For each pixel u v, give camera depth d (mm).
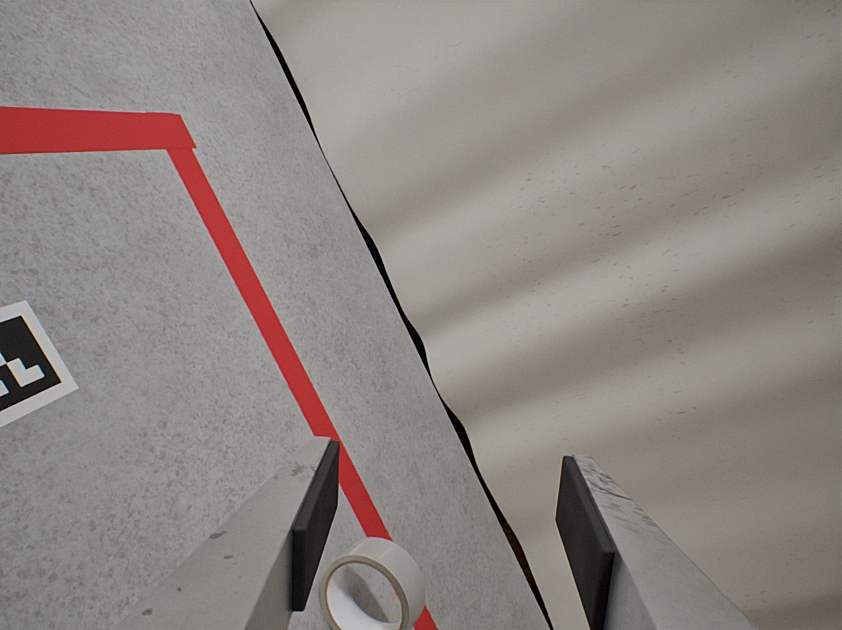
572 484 114
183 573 79
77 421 427
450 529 830
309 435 641
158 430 482
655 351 854
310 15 867
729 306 800
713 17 718
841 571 841
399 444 793
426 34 820
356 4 845
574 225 831
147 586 428
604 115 790
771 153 739
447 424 938
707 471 877
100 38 581
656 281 809
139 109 593
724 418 840
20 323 416
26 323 420
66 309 450
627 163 789
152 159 584
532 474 954
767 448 841
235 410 562
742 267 770
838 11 685
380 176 888
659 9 728
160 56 650
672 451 880
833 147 721
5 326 407
